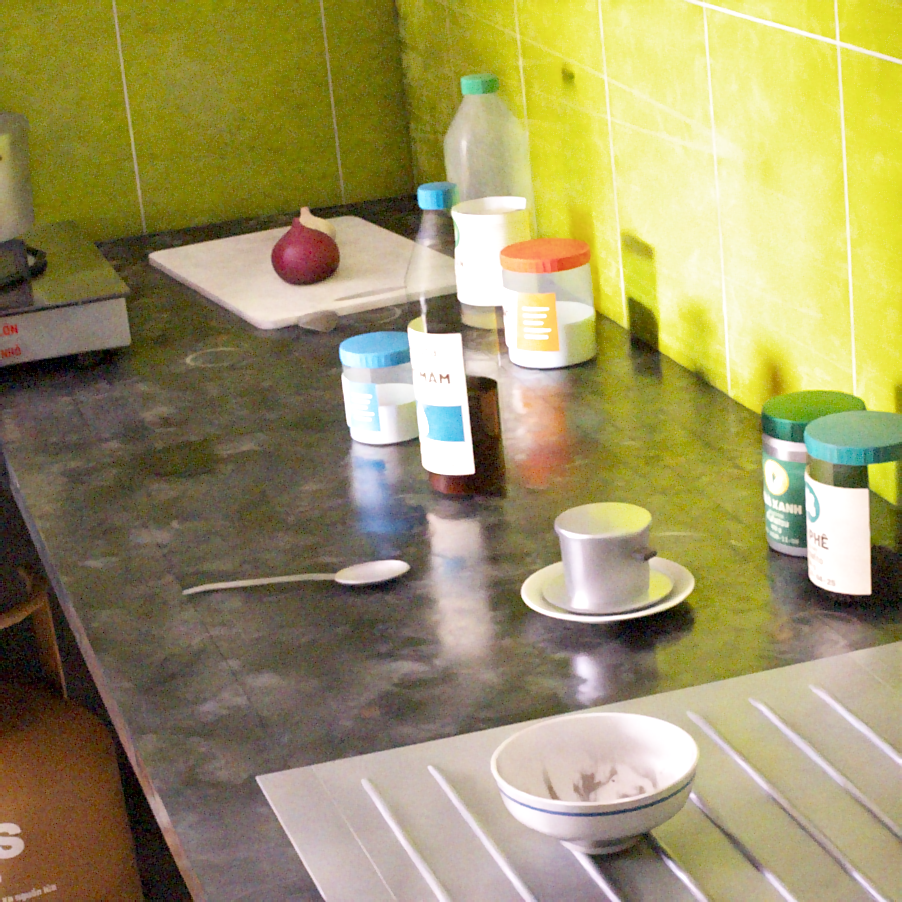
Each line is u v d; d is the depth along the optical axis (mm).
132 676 1597
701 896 1241
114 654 1635
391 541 1800
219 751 1475
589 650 1577
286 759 1457
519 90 2451
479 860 1308
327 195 2900
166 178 2833
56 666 2446
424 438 1876
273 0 2794
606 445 1969
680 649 1565
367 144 2892
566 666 1555
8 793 2329
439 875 1296
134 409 2175
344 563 1764
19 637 2984
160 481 1976
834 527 1585
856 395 1809
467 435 1856
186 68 2792
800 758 1392
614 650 1573
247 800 1408
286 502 1902
